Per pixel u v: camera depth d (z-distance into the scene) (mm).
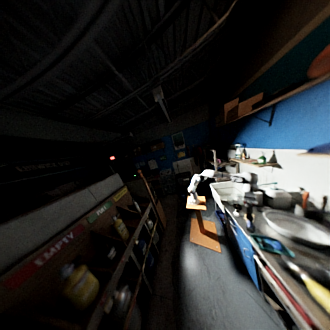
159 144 2872
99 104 1651
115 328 886
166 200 3096
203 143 2812
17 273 692
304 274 612
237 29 1356
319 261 685
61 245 836
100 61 1106
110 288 781
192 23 1095
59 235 830
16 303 695
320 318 552
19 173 2541
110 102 1719
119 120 2497
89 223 1027
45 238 809
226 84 1797
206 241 1571
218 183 1780
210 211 2116
